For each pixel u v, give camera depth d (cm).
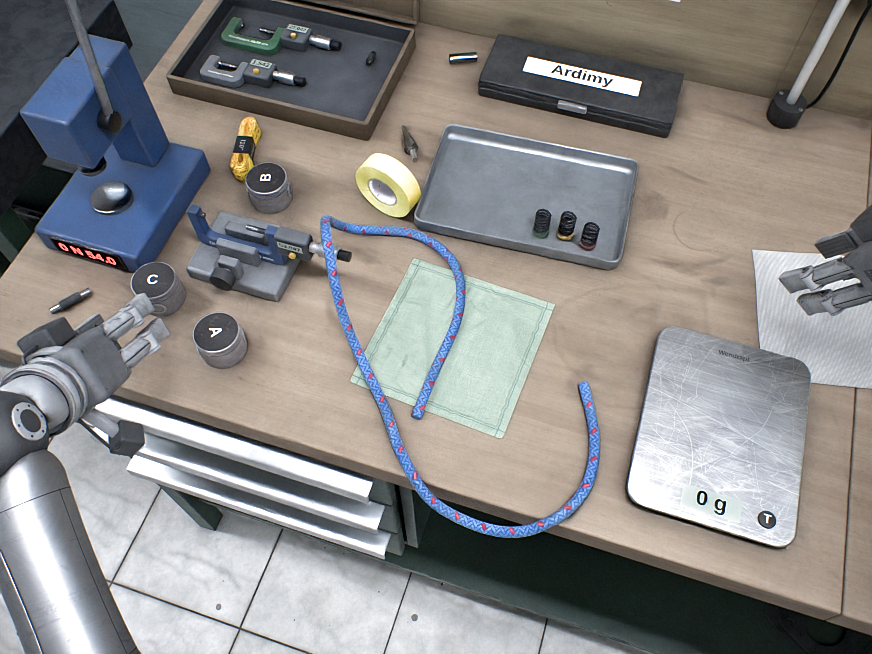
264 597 160.8
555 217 97.0
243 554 165.2
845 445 82.1
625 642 139.8
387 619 158.6
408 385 85.6
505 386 85.4
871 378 85.8
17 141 107.7
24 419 56.4
